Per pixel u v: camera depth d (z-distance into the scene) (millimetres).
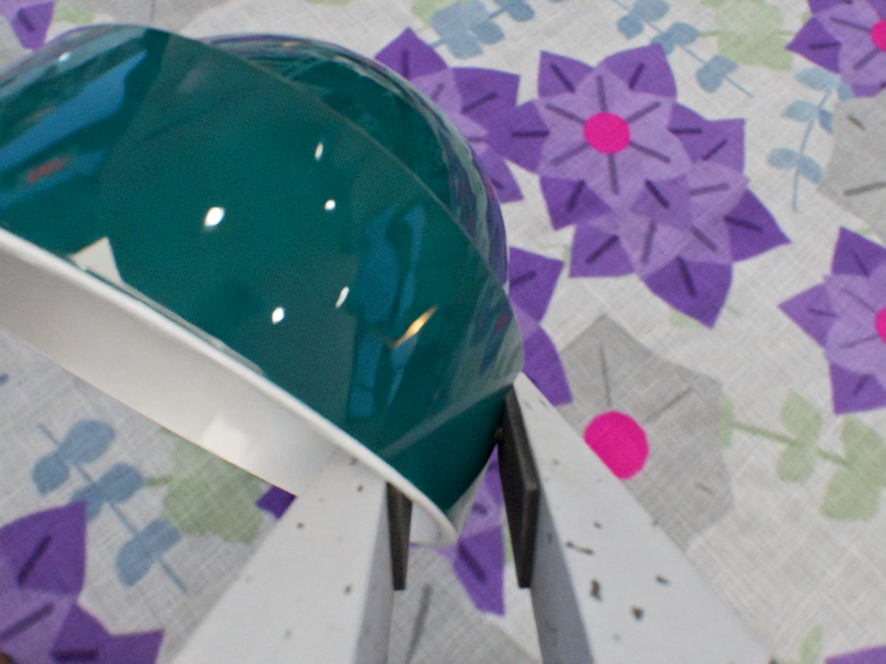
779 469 210
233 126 58
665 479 208
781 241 238
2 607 189
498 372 81
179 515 199
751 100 260
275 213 55
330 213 59
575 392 216
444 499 70
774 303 230
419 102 89
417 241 66
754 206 243
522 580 73
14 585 191
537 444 72
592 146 250
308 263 56
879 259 237
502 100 255
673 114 256
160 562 194
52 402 209
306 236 56
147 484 202
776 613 195
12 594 190
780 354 223
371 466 60
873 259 237
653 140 251
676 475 208
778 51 268
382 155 65
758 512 205
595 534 55
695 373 220
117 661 185
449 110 253
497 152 247
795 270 235
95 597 190
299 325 53
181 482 202
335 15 267
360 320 58
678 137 252
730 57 267
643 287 230
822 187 247
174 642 187
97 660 185
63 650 186
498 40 265
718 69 264
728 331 226
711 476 209
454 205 82
